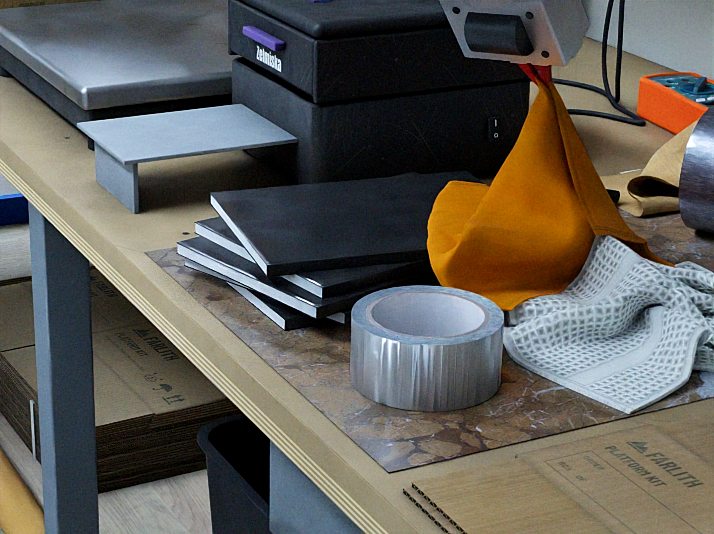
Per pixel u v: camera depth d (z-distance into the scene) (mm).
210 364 1225
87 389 1812
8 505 2266
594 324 1198
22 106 1759
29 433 2513
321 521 1198
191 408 2431
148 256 1360
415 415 1098
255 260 1253
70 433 1820
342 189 1383
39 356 1809
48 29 1786
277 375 1153
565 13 1219
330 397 1120
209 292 1288
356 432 1073
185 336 1263
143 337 2653
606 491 993
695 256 1384
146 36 1767
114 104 1591
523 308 1222
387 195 1371
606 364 1173
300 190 1378
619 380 1149
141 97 1601
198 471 2476
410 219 1318
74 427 1820
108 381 2499
